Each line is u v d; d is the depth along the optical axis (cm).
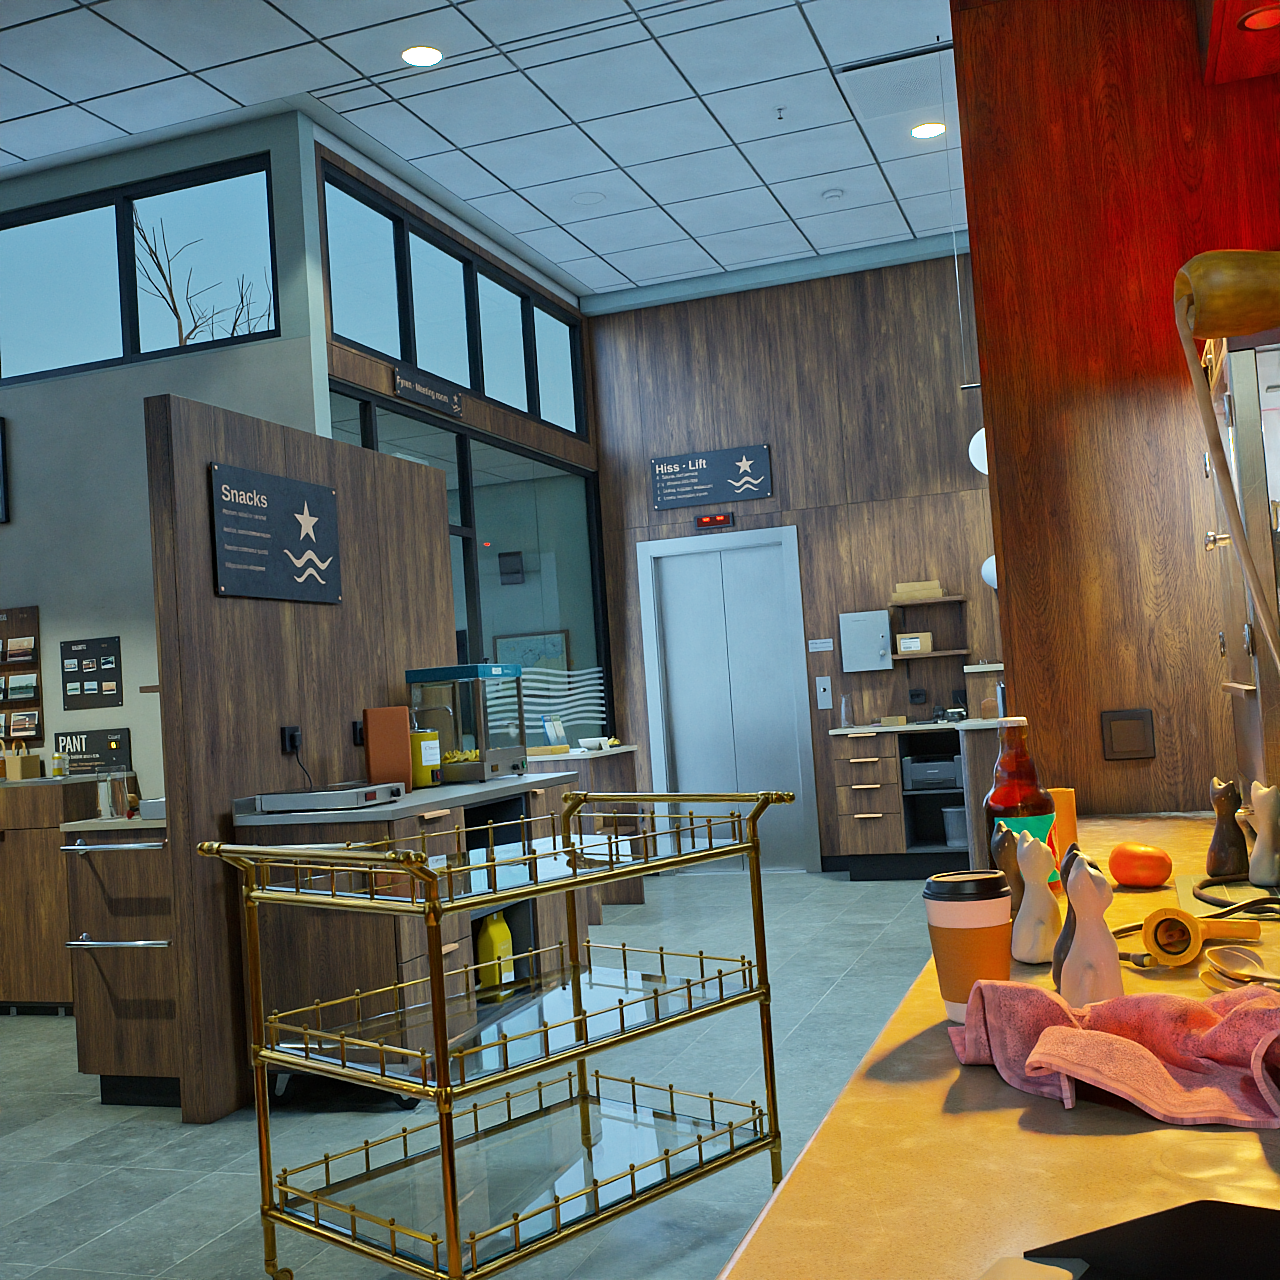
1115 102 239.9
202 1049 411.4
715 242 820.6
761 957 308.9
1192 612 234.2
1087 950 102.6
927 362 849.4
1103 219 240.2
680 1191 327.6
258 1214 332.0
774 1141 306.6
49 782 584.3
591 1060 452.2
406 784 473.6
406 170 680.2
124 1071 435.2
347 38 542.6
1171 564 235.4
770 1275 61.0
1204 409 33.4
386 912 253.2
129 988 435.1
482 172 688.1
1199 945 115.0
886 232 824.3
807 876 849.8
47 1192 358.9
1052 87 243.5
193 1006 412.7
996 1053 88.2
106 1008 438.0
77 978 442.2
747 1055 444.9
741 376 889.0
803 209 774.3
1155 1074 80.6
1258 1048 75.8
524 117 627.1
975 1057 90.2
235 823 423.1
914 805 840.4
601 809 793.1
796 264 864.7
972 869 564.0
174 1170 369.5
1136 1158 72.2
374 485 531.7
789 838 882.6
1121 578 238.1
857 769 808.9
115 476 632.2
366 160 661.5
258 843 420.8
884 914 693.1
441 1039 243.0
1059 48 243.2
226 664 435.4
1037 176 244.1
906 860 805.3
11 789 591.1
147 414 422.5
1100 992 102.0
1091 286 240.7
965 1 248.9
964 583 839.4
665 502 902.6
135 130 612.2
